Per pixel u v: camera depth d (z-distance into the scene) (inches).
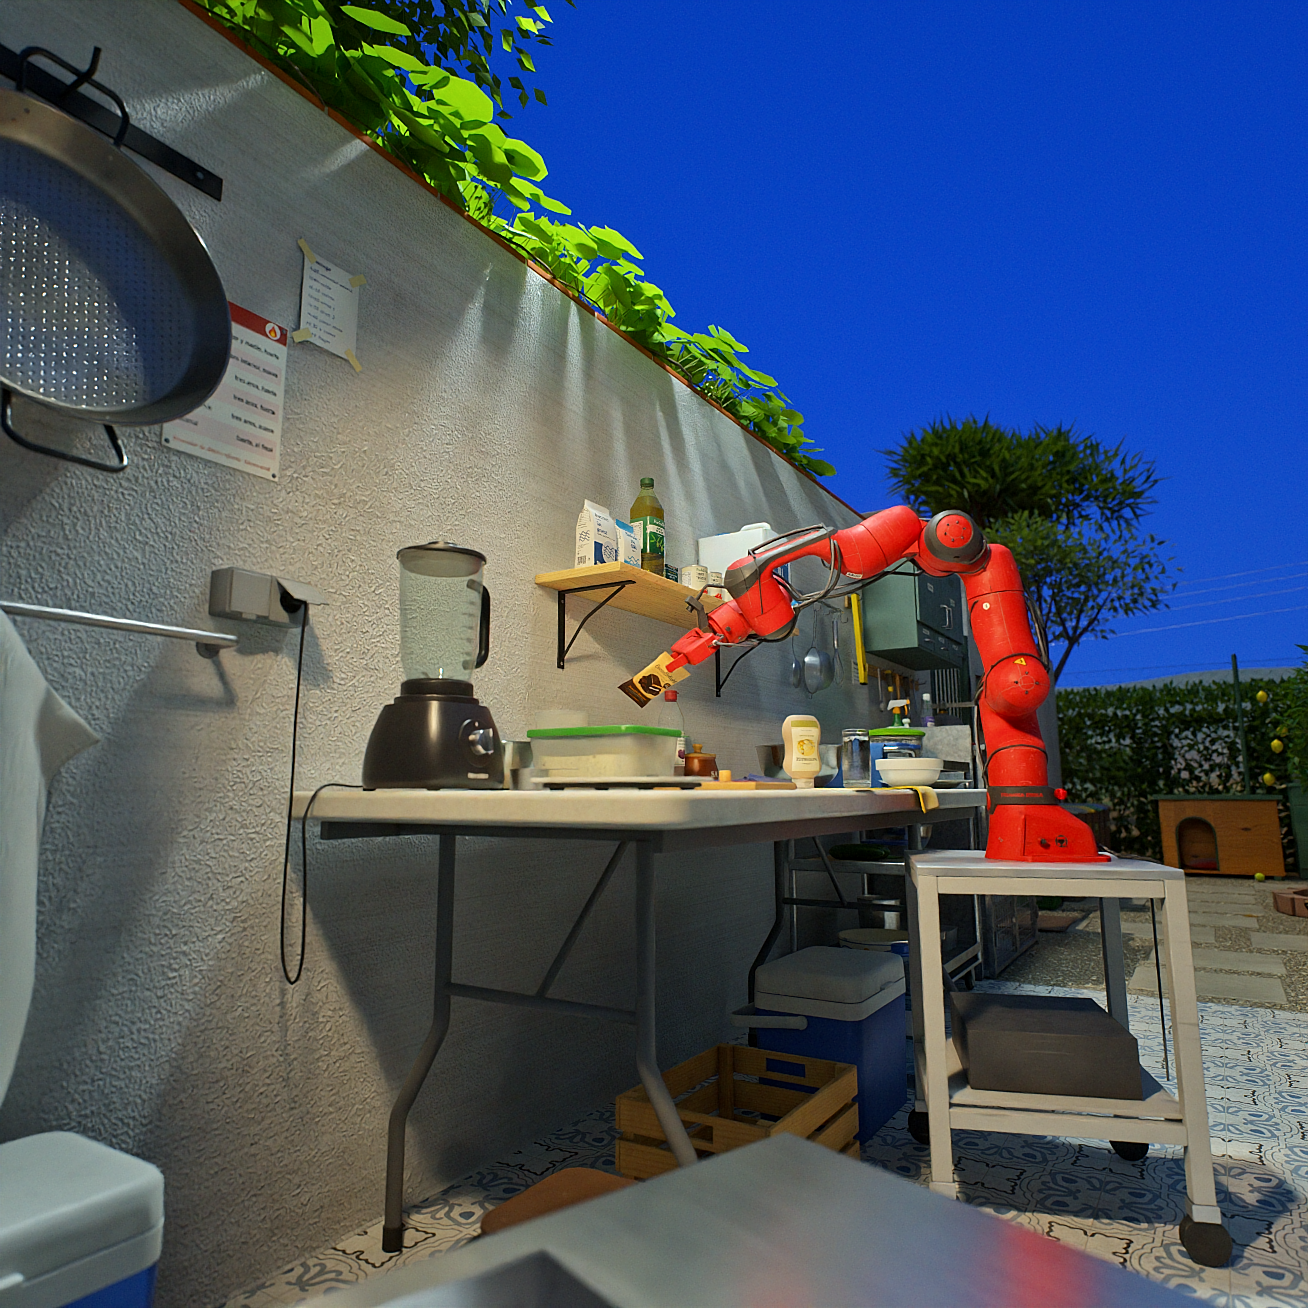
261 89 60.90
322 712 60.64
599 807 42.78
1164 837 299.18
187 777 52.28
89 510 48.94
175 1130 49.92
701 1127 70.31
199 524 54.31
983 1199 63.94
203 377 52.10
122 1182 36.48
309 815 54.18
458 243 76.59
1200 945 167.74
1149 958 153.89
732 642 76.41
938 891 61.50
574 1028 80.53
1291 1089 87.04
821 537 72.22
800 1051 76.54
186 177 55.35
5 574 45.21
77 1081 45.96
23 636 45.66
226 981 53.20
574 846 82.88
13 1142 40.67
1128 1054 59.70
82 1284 34.26
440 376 73.27
